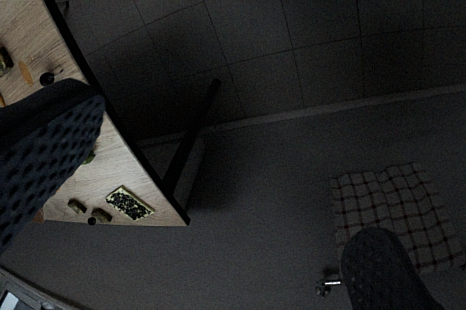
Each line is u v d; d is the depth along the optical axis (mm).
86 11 930
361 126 898
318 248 582
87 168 477
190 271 645
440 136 700
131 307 588
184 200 835
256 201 785
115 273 704
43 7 252
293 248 608
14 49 301
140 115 1300
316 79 1017
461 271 372
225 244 688
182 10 902
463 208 480
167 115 1274
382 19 788
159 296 601
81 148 54
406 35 802
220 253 668
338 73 979
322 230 620
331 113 1033
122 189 489
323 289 467
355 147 821
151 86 1168
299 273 546
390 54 872
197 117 833
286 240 635
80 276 725
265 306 505
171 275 650
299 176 809
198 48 1007
